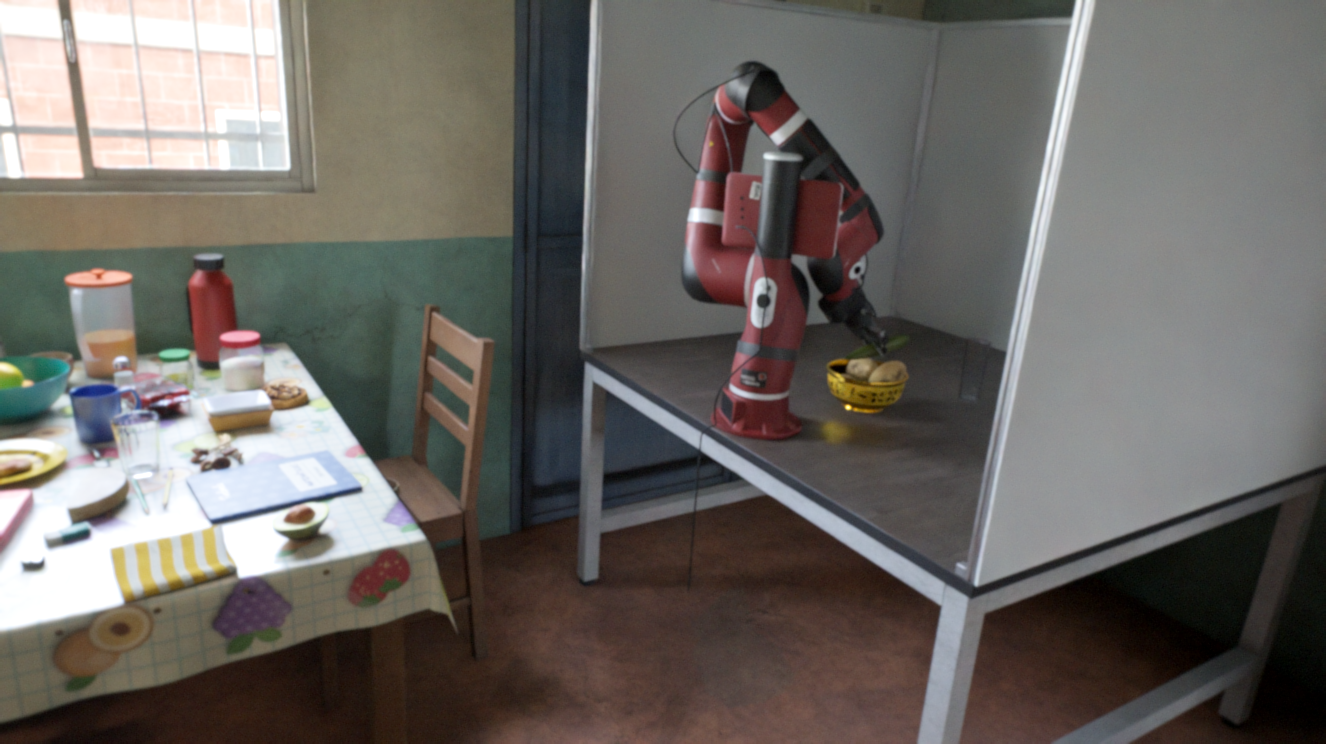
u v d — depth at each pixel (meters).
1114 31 1.170
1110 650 2.564
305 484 1.549
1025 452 1.357
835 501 1.660
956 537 1.552
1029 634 2.613
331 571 1.332
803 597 2.725
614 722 2.137
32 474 1.508
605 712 2.169
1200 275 1.475
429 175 2.491
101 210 2.106
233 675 2.220
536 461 2.975
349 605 1.362
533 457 2.964
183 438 1.728
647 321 2.605
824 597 2.733
